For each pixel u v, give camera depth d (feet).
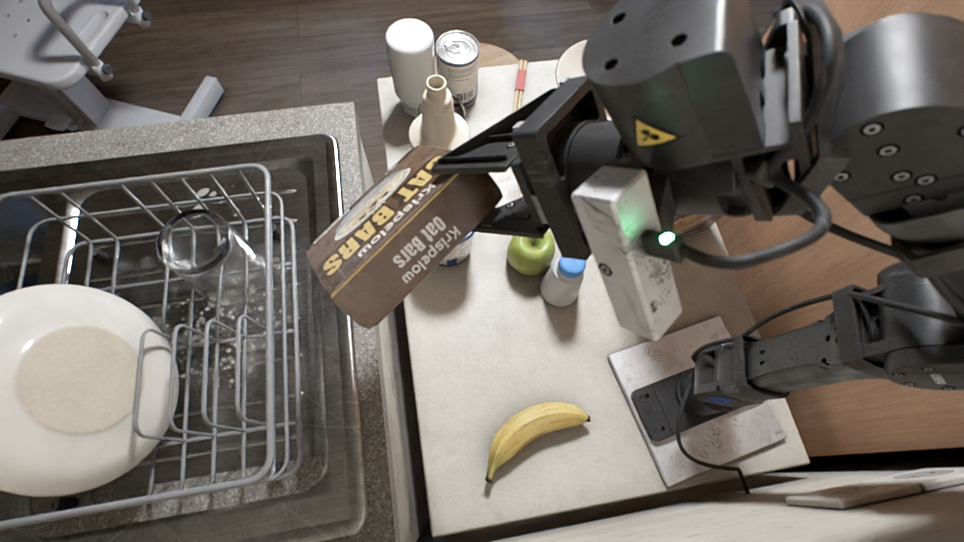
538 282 2.606
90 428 1.393
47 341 1.372
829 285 2.237
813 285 2.332
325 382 1.814
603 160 0.943
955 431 1.765
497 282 2.598
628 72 0.660
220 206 2.100
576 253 1.091
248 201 2.113
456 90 2.879
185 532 1.614
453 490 2.209
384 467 1.718
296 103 6.019
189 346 1.782
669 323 0.837
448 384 2.387
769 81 0.741
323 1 6.691
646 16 0.689
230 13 6.550
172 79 6.096
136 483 1.683
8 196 1.622
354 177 2.162
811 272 2.333
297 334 1.811
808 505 1.612
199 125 2.239
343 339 1.872
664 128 0.702
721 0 0.618
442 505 2.184
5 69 3.995
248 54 6.290
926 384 1.231
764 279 2.672
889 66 0.654
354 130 2.257
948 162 0.680
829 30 0.640
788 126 0.691
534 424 2.216
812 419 2.465
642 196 0.703
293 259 1.923
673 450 2.275
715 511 1.891
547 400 2.374
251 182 2.150
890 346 1.218
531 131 0.928
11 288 2.371
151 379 1.590
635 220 0.707
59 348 1.391
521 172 1.033
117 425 1.458
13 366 1.294
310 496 1.668
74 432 1.357
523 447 2.289
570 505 2.202
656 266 0.770
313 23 6.531
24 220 2.221
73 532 1.609
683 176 0.842
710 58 0.596
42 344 1.359
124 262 1.988
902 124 0.641
